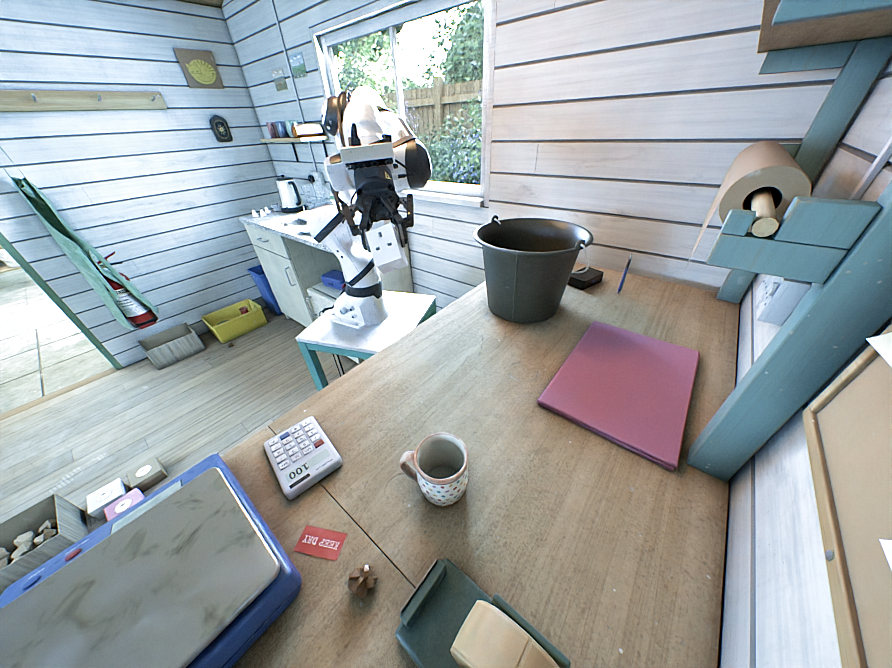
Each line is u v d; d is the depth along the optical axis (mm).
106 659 292
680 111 898
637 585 386
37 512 1264
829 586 246
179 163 2100
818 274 318
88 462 1597
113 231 1970
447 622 350
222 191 2341
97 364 2299
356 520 466
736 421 432
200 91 2056
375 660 342
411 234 1889
